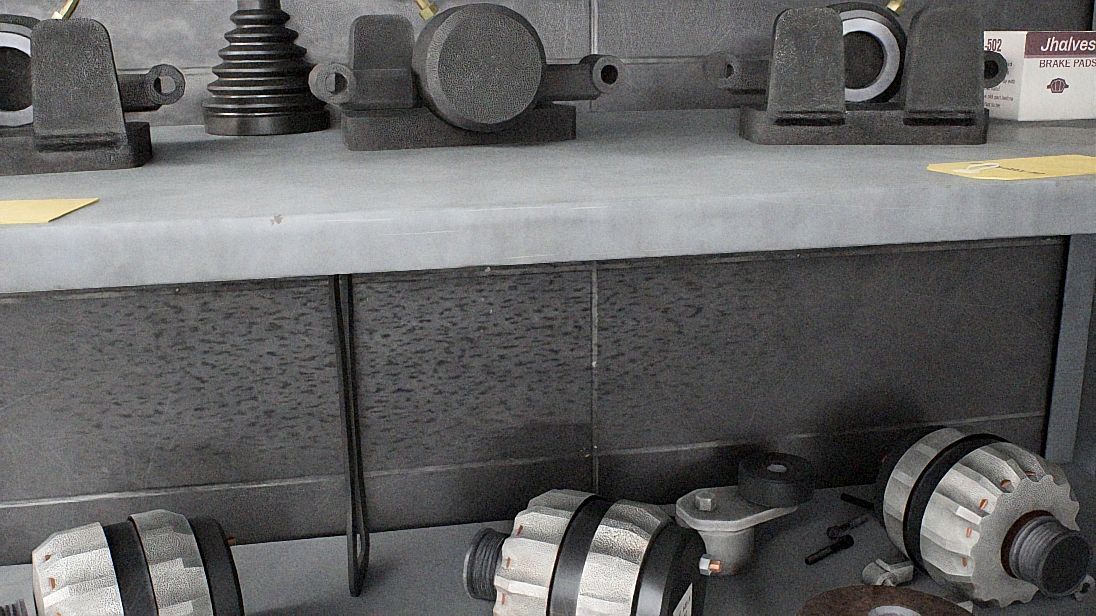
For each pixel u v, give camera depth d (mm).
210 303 959
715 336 1060
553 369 1036
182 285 950
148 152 656
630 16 964
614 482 1080
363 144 682
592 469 1071
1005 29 1035
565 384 1043
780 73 672
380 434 1020
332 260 461
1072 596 878
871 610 722
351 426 904
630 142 710
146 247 445
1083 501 1064
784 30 665
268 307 969
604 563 717
